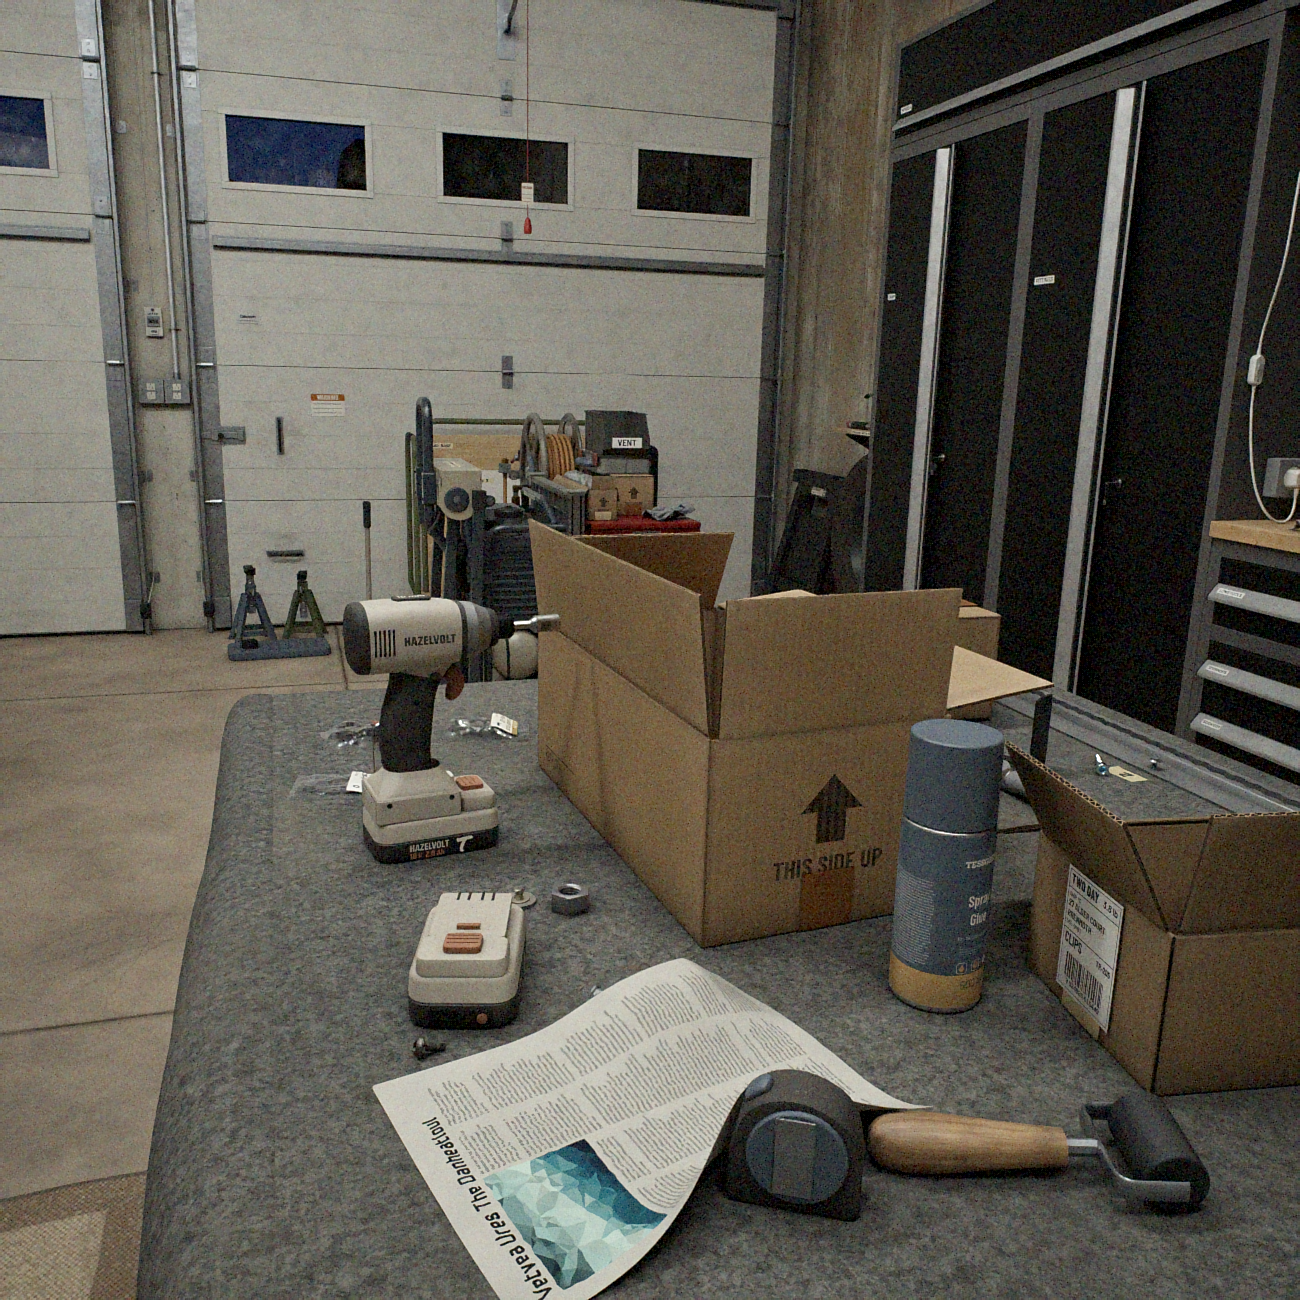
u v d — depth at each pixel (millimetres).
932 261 3504
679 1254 582
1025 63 3061
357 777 1223
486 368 5458
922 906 794
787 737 875
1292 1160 664
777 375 5882
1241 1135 685
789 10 5459
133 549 5183
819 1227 603
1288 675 2330
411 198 5188
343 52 4973
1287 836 673
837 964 873
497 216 5314
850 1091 716
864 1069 741
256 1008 791
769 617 840
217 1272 561
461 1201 613
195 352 5077
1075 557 2928
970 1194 630
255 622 5414
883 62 4954
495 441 5411
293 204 5053
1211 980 704
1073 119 2886
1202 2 2444
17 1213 1680
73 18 4659
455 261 5302
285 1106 690
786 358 5965
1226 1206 625
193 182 4918
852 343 5343
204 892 1001
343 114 5029
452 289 5330
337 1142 659
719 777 860
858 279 5259
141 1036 2137
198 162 4906
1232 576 2458
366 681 4571
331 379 5265
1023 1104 709
